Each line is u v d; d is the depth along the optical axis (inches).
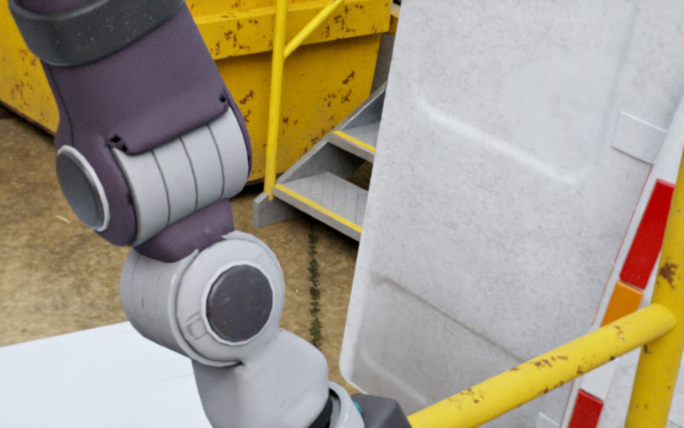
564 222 78.68
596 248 77.41
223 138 14.02
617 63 73.45
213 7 161.04
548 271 80.56
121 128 13.25
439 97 83.98
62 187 14.13
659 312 53.08
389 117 87.25
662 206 67.73
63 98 13.33
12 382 28.07
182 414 27.48
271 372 14.98
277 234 170.07
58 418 26.91
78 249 160.32
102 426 26.78
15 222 166.20
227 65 166.24
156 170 13.55
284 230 171.50
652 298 54.17
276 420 15.13
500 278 83.61
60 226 166.29
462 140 83.00
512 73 79.14
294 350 15.17
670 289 53.12
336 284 157.56
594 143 76.02
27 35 12.86
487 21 79.53
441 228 86.32
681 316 53.53
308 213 165.58
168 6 12.99
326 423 15.72
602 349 50.07
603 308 71.29
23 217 167.89
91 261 157.46
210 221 14.33
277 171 180.08
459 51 81.77
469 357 87.78
